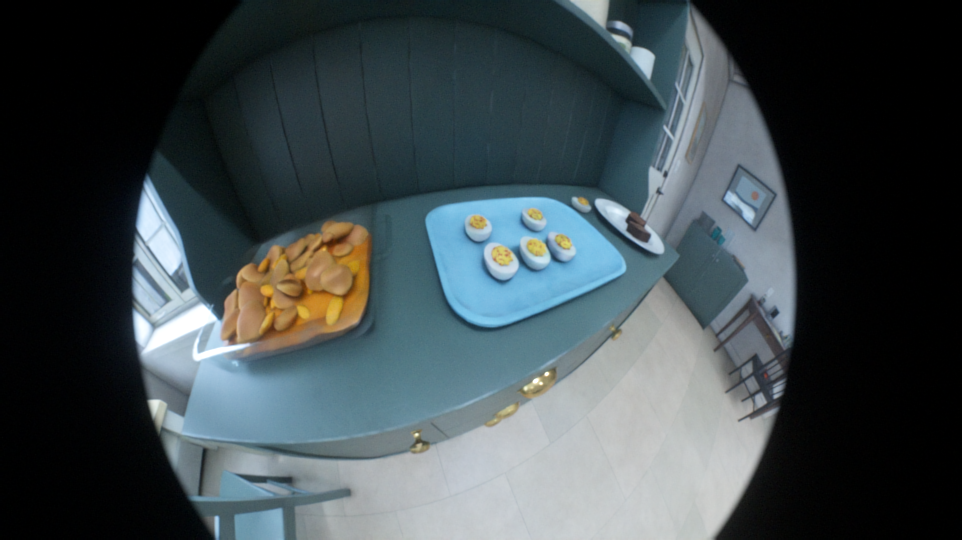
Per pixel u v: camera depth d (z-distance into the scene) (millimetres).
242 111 119
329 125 243
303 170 269
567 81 315
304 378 141
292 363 148
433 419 141
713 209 929
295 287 147
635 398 848
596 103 368
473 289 224
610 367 1022
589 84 324
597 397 903
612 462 632
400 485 628
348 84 211
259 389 118
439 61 241
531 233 315
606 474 597
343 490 516
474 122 351
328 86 195
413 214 352
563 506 541
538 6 118
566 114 384
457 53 238
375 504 543
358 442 244
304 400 127
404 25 172
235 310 122
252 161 189
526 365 169
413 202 390
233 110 104
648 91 211
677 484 373
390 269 249
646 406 793
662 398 793
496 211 353
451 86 284
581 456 697
